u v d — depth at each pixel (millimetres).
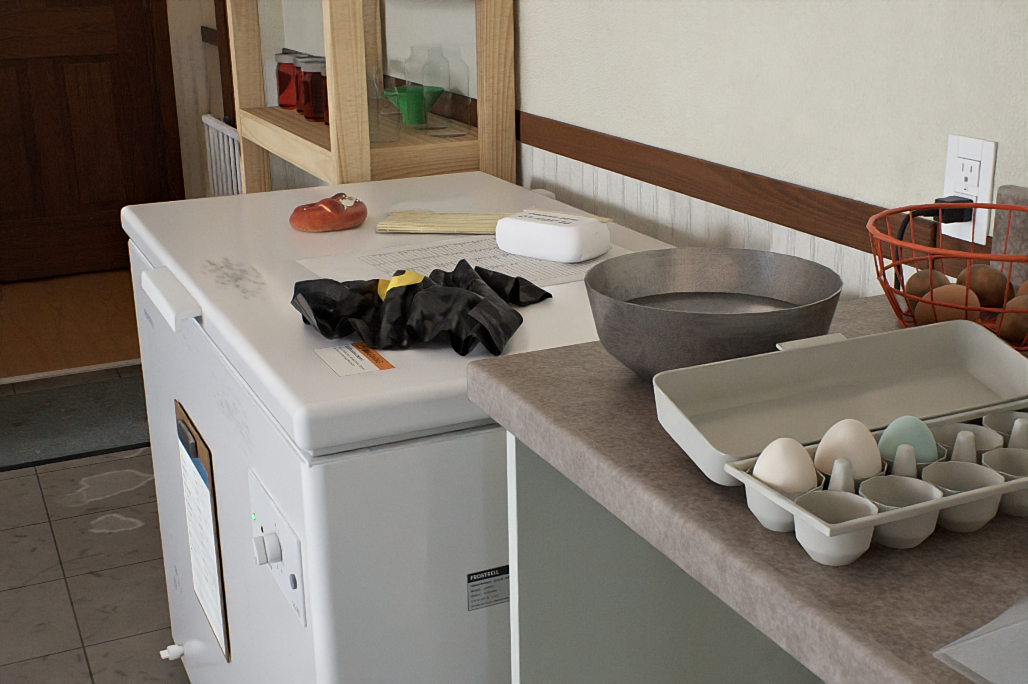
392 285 1405
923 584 744
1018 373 983
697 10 1859
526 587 1210
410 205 2104
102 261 5132
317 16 3576
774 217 1740
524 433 1047
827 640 704
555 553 1213
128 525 2932
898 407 964
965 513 793
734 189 1818
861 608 719
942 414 901
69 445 3385
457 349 1345
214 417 1640
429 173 2444
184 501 1990
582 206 2278
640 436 969
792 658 1385
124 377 3923
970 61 1393
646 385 1077
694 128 1911
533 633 1228
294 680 1418
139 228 1993
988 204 1283
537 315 1489
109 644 2439
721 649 1337
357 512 1264
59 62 4874
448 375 1292
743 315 978
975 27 1380
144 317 2103
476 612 1356
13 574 2715
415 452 1273
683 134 1941
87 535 2886
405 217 1965
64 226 5033
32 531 2911
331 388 1261
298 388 1263
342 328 1393
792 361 961
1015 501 817
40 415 3602
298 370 1315
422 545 1306
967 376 1012
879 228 1549
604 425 991
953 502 771
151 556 2783
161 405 2069
